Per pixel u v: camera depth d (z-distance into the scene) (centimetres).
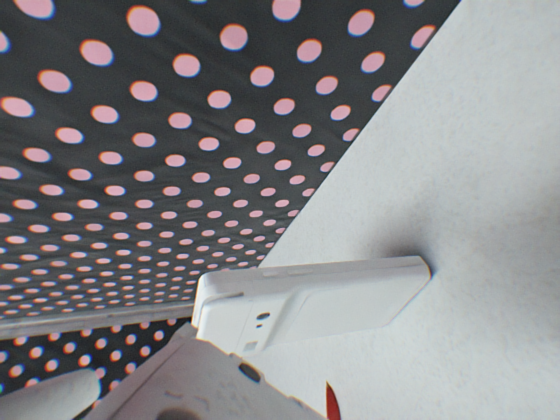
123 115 26.0
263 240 53.0
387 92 29.3
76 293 57.9
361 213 33.4
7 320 62.4
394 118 28.9
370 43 24.5
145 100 25.1
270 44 23.0
